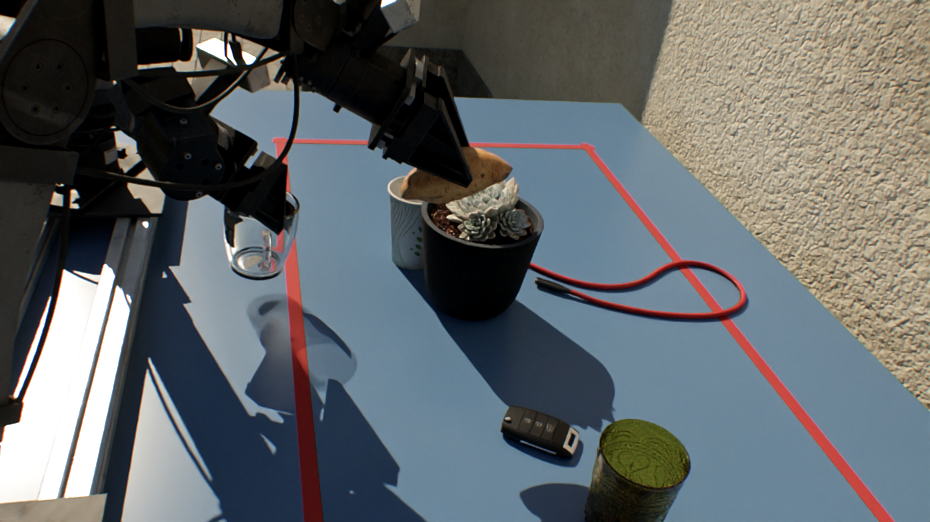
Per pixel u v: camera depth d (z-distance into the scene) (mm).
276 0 581
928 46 976
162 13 483
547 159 1390
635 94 1738
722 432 841
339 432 768
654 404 865
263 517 673
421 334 917
